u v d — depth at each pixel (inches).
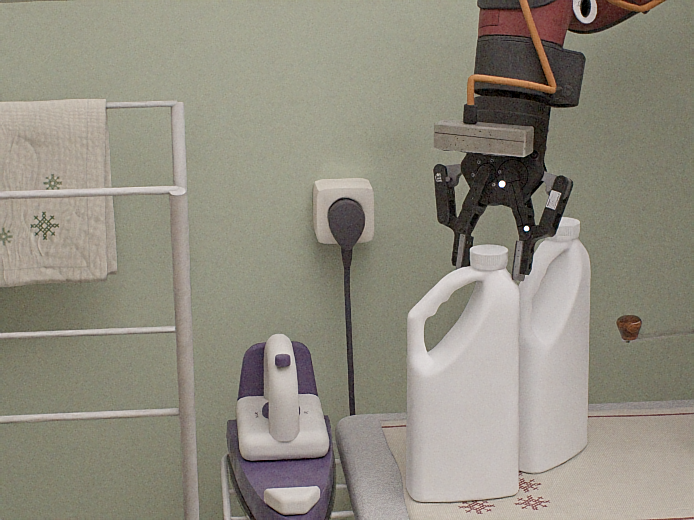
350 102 72.11
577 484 65.27
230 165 72.36
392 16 71.25
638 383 77.16
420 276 74.65
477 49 62.60
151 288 73.56
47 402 74.56
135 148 71.74
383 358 75.57
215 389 75.18
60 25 69.96
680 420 71.67
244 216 73.06
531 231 61.89
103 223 68.50
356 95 72.05
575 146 73.67
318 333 74.92
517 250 61.92
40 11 69.71
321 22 71.01
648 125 73.73
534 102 61.55
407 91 72.22
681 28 72.65
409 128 72.69
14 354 73.78
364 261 74.19
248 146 72.21
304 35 71.10
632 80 73.09
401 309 75.00
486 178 62.24
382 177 73.19
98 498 76.10
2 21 69.67
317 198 71.50
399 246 74.16
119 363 74.39
